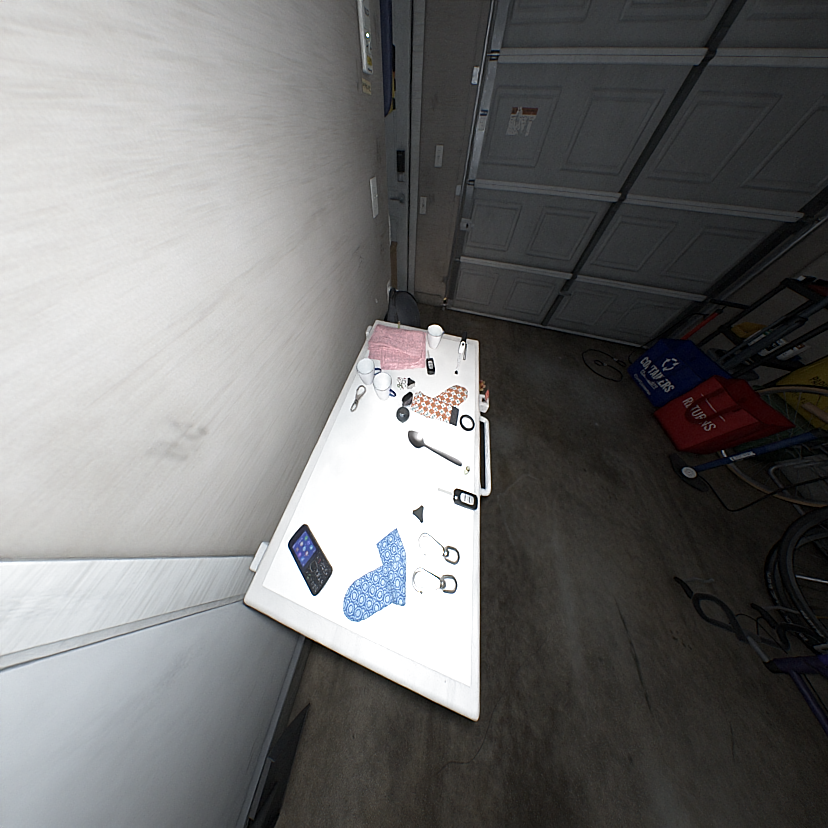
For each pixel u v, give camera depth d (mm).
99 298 204
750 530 1176
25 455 177
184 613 340
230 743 501
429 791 705
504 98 1302
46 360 180
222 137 286
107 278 207
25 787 201
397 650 331
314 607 359
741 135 1142
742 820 669
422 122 1486
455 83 1319
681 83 1090
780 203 1263
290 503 457
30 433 178
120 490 242
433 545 406
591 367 1956
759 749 750
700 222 1424
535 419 1610
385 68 729
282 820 668
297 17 364
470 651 331
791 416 1254
